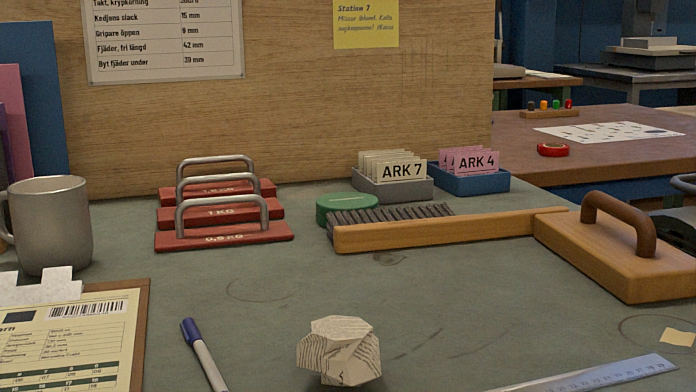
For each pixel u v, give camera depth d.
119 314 0.619
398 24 1.072
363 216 0.813
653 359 0.528
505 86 3.311
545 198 0.975
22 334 0.581
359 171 1.040
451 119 1.138
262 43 1.020
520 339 0.568
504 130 1.719
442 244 0.797
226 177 0.892
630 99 3.598
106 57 0.961
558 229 0.750
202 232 0.828
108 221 0.904
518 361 0.533
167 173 1.027
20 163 0.868
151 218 0.914
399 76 1.094
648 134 1.640
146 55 0.976
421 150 1.136
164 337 0.582
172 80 0.995
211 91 1.016
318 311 0.628
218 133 1.035
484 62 1.130
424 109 1.120
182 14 0.976
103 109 0.979
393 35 1.074
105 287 0.681
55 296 0.652
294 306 0.640
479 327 0.591
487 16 1.111
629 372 0.510
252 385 0.507
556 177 1.319
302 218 0.903
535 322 0.598
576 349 0.549
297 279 0.703
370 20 1.057
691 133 1.649
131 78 0.977
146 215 0.928
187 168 1.034
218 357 0.548
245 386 0.505
